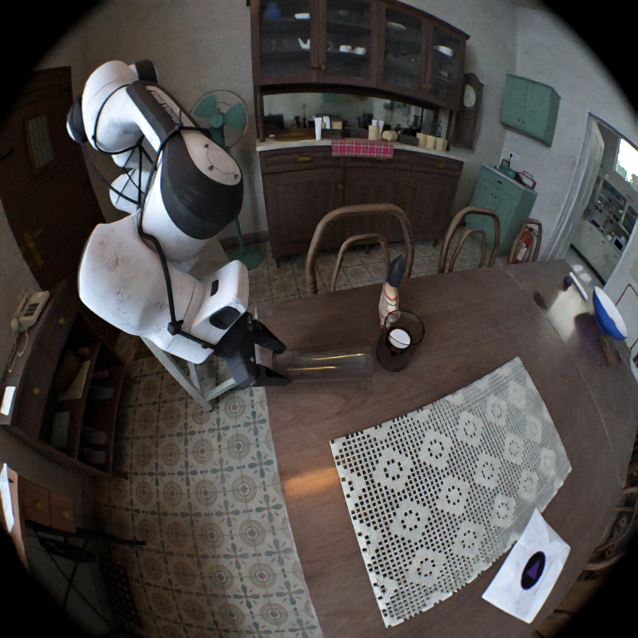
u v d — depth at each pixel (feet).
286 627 1.397
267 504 2.676
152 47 1.724
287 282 5.615
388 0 1.607
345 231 5.589
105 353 3.007
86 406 2.681
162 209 0.540
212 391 3.320
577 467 0.670
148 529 2.069
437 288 1.755
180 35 1.836
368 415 1.126
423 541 0.693
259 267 6.025
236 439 3.278
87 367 2.394
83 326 2.444
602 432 0.722
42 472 1.047
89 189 3.026
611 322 1.157
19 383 0.799
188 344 0.701
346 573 0.639
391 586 0.564
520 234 2.455
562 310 1.648
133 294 0.524
